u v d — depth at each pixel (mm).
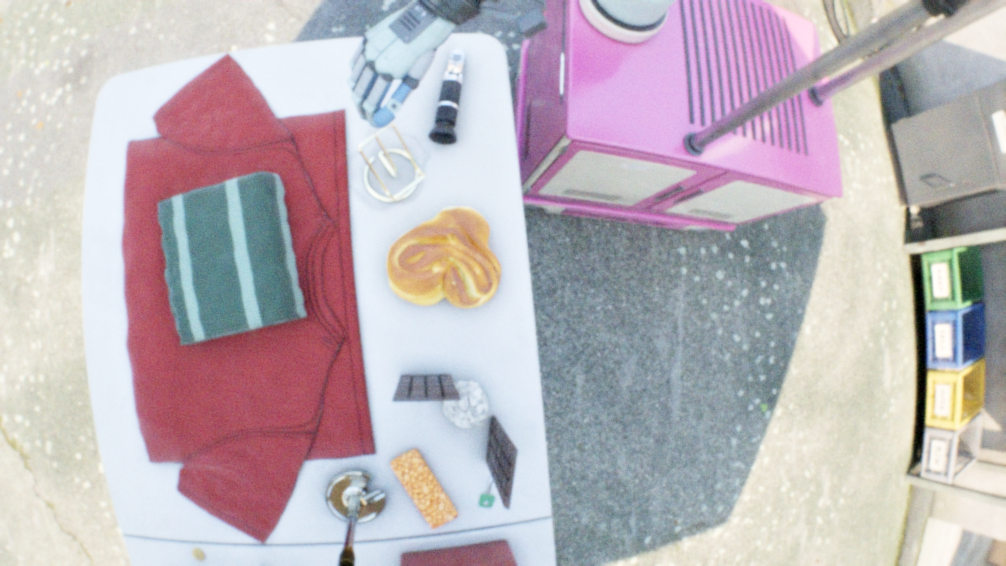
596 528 1352
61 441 1039
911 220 1798
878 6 1901
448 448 588
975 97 1193
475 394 550
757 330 1526
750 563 1448
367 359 580
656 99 826
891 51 657
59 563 955
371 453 565
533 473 605
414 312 597
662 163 866
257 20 1299
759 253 1556
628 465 1390
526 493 600
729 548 1435
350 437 559
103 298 513
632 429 1404
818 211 1640
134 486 494
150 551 485
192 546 502
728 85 866
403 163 612
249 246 517
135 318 497
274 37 1306
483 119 639
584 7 799
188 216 506
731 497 1452
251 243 518
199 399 518
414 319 596
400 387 479
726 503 1446
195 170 545
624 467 1387
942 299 1658
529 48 1227
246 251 516
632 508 1380
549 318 1387
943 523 1746
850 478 1576
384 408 578
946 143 1414
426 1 358
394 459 565
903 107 1884
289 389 549
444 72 635
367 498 531
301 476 548
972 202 1568
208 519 513
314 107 596
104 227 521
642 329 1440
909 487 1667
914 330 1731
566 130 792
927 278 1620
